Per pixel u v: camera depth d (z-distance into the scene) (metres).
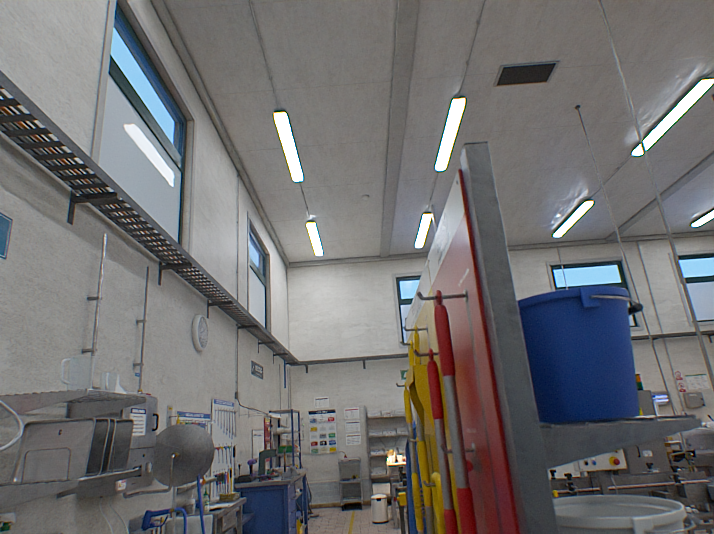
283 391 9.170
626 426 0.853
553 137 6.676
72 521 2.487
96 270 2.899
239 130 6.013
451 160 7.067
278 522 5.299
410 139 6.472
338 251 10.316
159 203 4.130
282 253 9.942
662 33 4.962
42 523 2.262
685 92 5.914
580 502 1.070
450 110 5.817
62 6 2.752
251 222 7.423
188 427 3.328
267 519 5.311
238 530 4.380
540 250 10.755
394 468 7.376
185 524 3.102
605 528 0.834
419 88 5.504
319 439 9.623
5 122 2.059
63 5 2.763
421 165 7.142
